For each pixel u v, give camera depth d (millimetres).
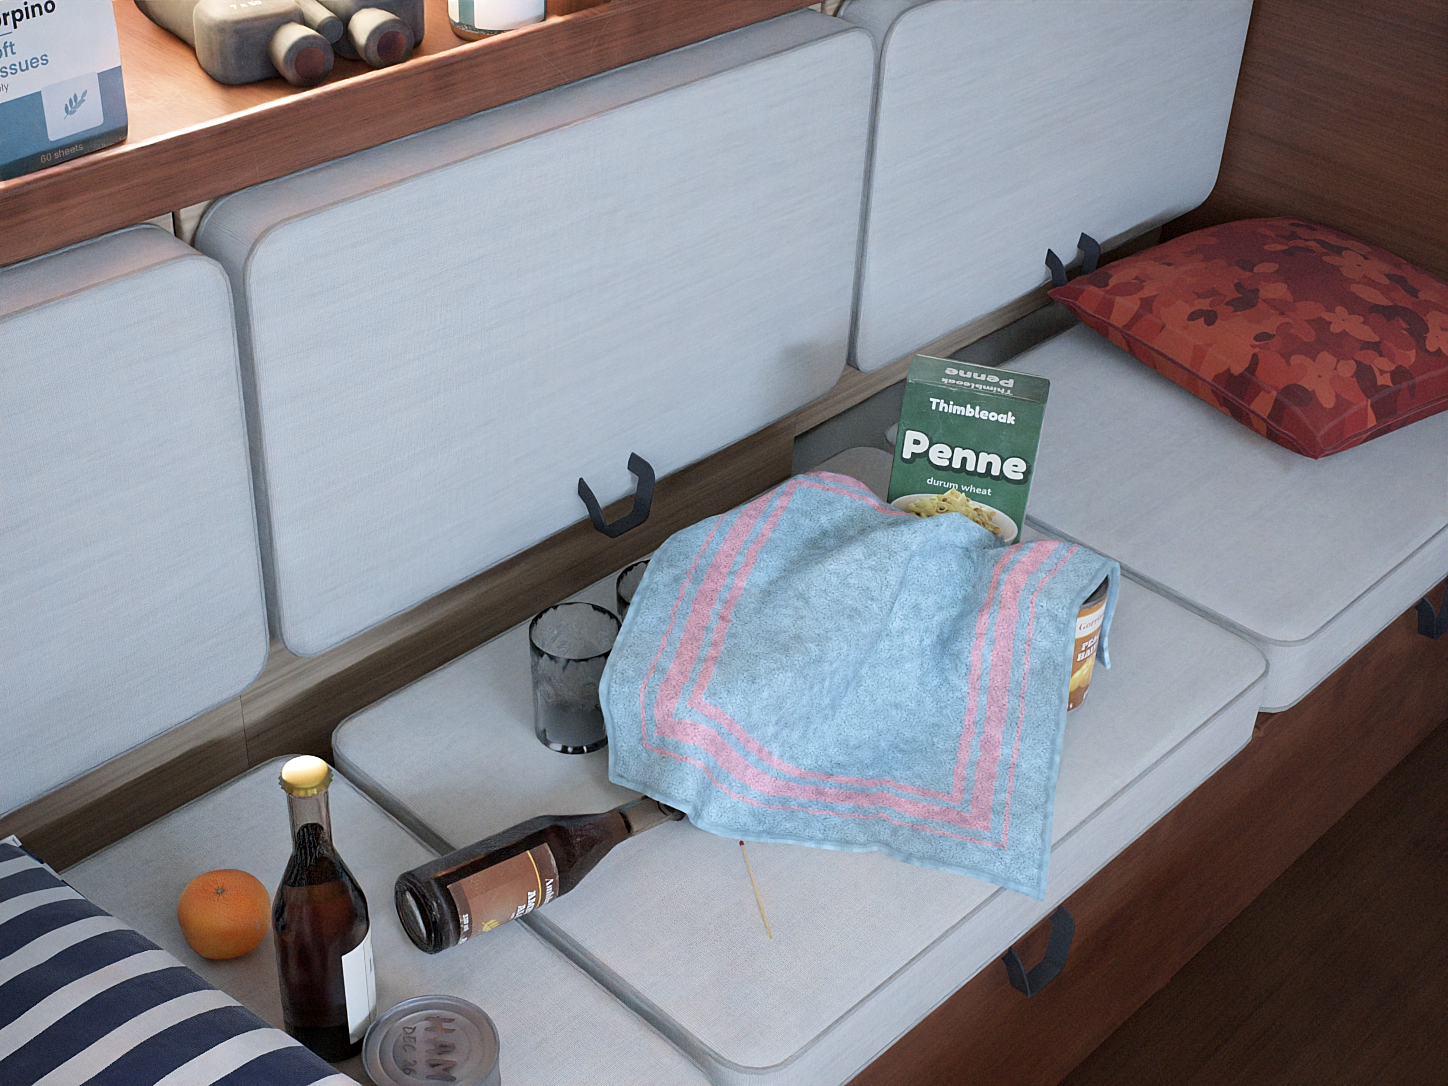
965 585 1578
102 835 1548
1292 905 2055
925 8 1761
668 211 1606
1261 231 2082
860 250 1863
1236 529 1821
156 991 1163
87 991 1149
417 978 1319
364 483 1487
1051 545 1569
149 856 1407
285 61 1431
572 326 1579
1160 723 1587
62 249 1285
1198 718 1600
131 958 1191
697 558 1563
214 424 1356
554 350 1577
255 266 1330
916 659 1569
